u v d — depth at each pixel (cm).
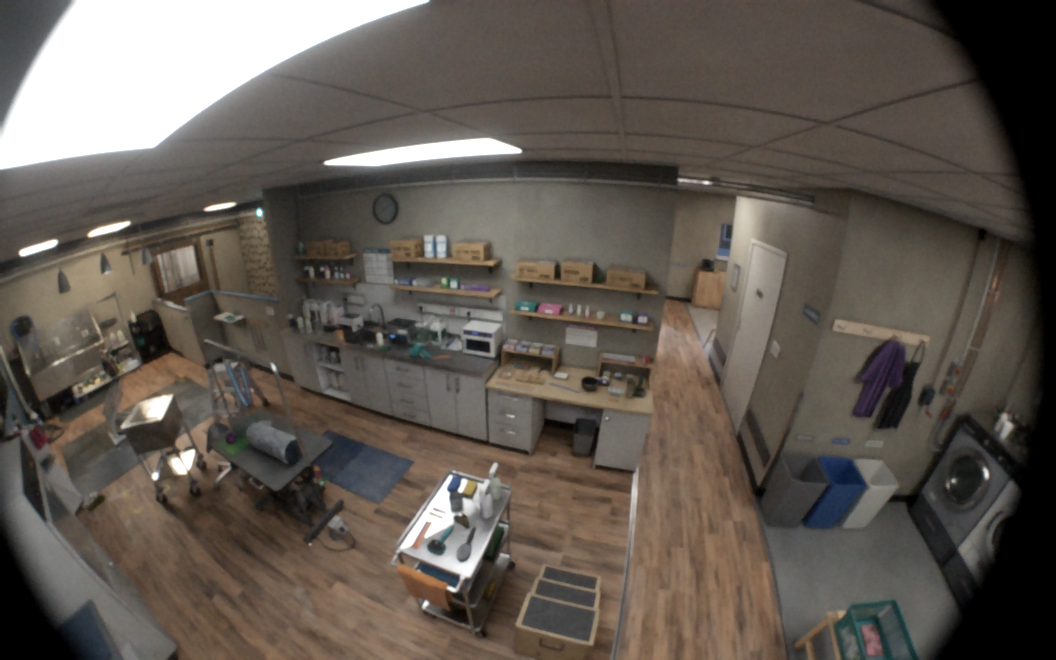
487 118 114.0
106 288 408.0
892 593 127.9
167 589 152.0
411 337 365.5
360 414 392.5
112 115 35.5
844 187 161.3
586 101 87.3
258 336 453.0
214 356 487.9
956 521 122.7
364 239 372.7
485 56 55.7
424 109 96.0
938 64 17.9
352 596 188.9
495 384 312.8
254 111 67.9
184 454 256.4
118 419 281.6
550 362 349.3
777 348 268.7
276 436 208.3
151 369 462.9
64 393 321.1
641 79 63.6
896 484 169.7
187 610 144.0
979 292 124.0
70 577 67.2
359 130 117.3
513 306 340.7
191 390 411.7
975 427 128.4
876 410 191.3
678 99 74.1
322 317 410.9
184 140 72.8
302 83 56.4
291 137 108.7
